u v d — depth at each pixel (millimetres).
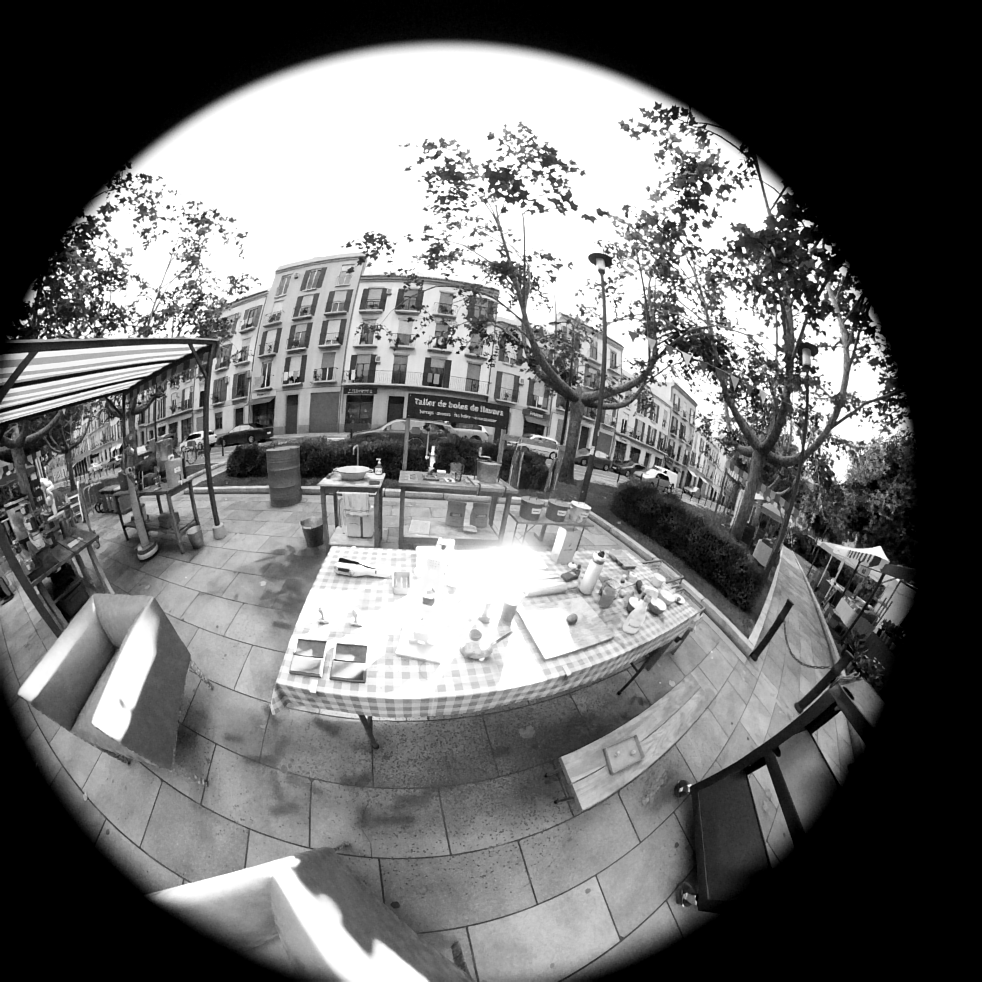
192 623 1067
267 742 640
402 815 494
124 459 861
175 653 519
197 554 1809
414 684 587
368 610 835
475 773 743
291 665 535
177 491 1592
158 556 1482
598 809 403
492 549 2905
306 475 4595
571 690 1203
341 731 867
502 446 2649
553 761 762
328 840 272
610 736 551
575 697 1147
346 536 2486
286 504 3370
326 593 874
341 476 2325
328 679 544
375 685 563
